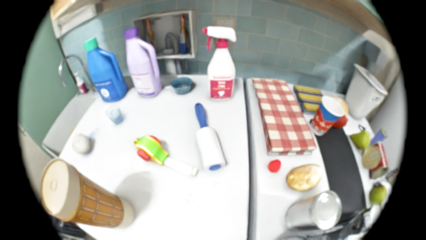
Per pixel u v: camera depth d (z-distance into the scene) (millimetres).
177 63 616
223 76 432
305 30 464
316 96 504
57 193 84
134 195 275
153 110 475
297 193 276
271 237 210
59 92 624
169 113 465
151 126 425
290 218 214
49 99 529
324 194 174
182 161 348
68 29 453
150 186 296
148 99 517
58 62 557
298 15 424
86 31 512
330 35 439
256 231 228
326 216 145
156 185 299
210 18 503
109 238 181
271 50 573
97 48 372
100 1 363
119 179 298
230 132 412
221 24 516
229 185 305
